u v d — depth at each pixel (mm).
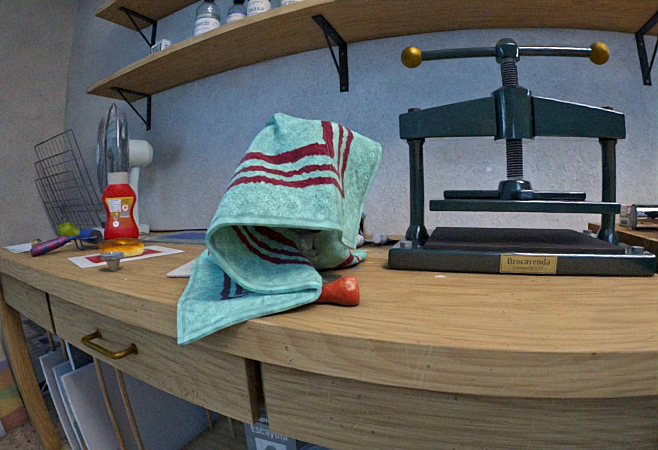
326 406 294
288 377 305
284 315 288
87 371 649
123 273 442
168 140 1094
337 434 294
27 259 538
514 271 392
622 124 393
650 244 379
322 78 860
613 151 414
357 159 371
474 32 701
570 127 428
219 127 1003
